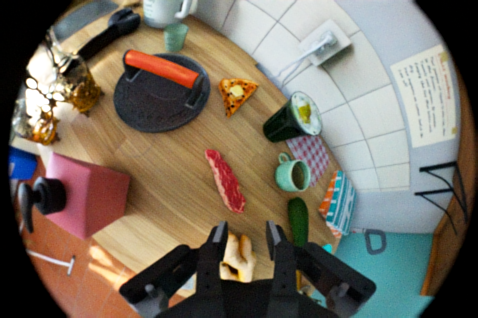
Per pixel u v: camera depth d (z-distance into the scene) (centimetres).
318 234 37.4
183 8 18.0
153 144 21.4
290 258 6.7
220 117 28.1
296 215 28.6
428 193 19.9
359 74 21.5
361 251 62.8
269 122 29.4
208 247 8.0
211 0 22.1
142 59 14.9
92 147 15.3
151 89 21.3
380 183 38.9
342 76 25.2
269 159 32.1
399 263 31.5
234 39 33.1
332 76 27.1
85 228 6.3
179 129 23.9
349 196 41.8
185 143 24.1
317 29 17.8
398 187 32.2
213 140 26.7
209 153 25.0
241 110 30.7
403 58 10.1
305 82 33.7
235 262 21.2
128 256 15.4
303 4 15.4
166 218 20.5
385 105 21.5
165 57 23.2
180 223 21.5
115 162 17.6
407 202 31.8
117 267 60.8
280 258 6.8
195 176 24.1
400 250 36.7
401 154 25.2
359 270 53.2
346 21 13.5
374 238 60.8
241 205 26.2
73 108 11.4
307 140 36.9
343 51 20.0
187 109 24.5
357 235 74.9
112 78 17.5
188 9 18.8
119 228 16.0
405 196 31.6
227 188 25.4
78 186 6.4
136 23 17.0
